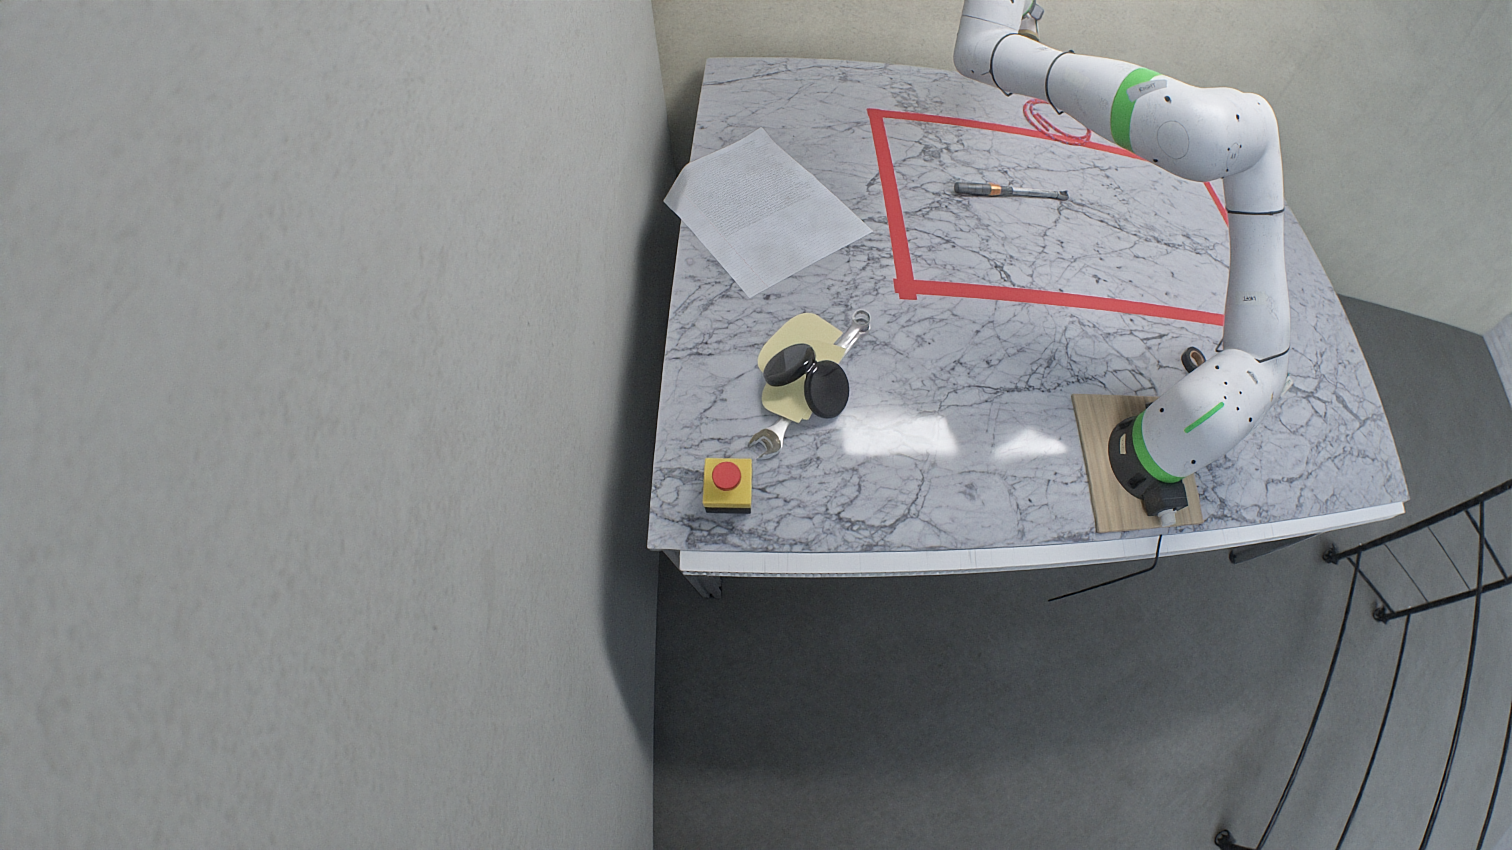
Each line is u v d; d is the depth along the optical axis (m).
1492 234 1.202
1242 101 0.475
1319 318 1.011
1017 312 0.983
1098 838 1.147
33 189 0.078
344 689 0.288
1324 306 1.030
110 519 0.132
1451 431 1.657
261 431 0.239
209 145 0.175
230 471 0.213
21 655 0.070
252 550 0.226
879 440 0.877
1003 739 1.306
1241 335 0.665
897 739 1.323
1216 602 1.424
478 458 0.526
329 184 0.281
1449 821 0.767
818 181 1.121
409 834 0.316
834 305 0.985
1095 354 0.946
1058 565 0.820
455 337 0.477
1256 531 0.791
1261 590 1.425
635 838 1.033
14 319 0.080
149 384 0.158
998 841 1.177
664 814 1.240
